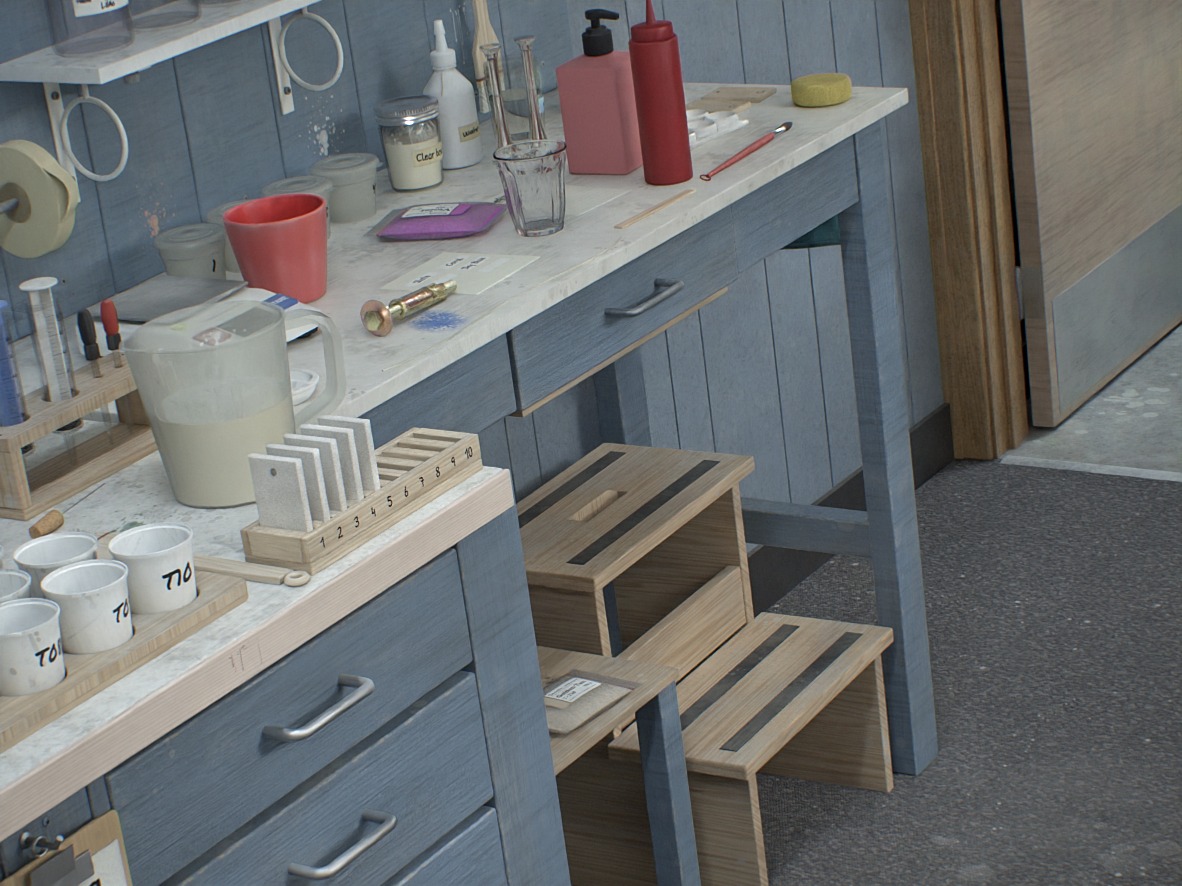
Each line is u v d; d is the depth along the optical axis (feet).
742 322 13.647
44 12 9.519
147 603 7.024
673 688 10.716
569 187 10.523
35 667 6.645
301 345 9.117
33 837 6.559
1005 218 15.356
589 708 10.349
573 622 11.156
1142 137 16.435
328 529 7.290
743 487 13.796
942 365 15.444
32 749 6.483
